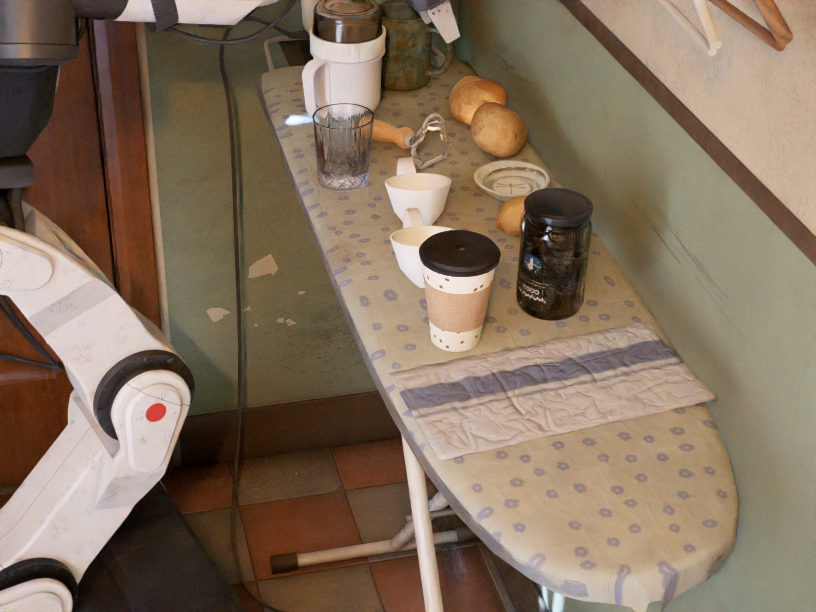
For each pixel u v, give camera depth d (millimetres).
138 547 2191
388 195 1751
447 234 1446
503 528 1237
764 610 1456
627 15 1626
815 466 1316
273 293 2507
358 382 2663
